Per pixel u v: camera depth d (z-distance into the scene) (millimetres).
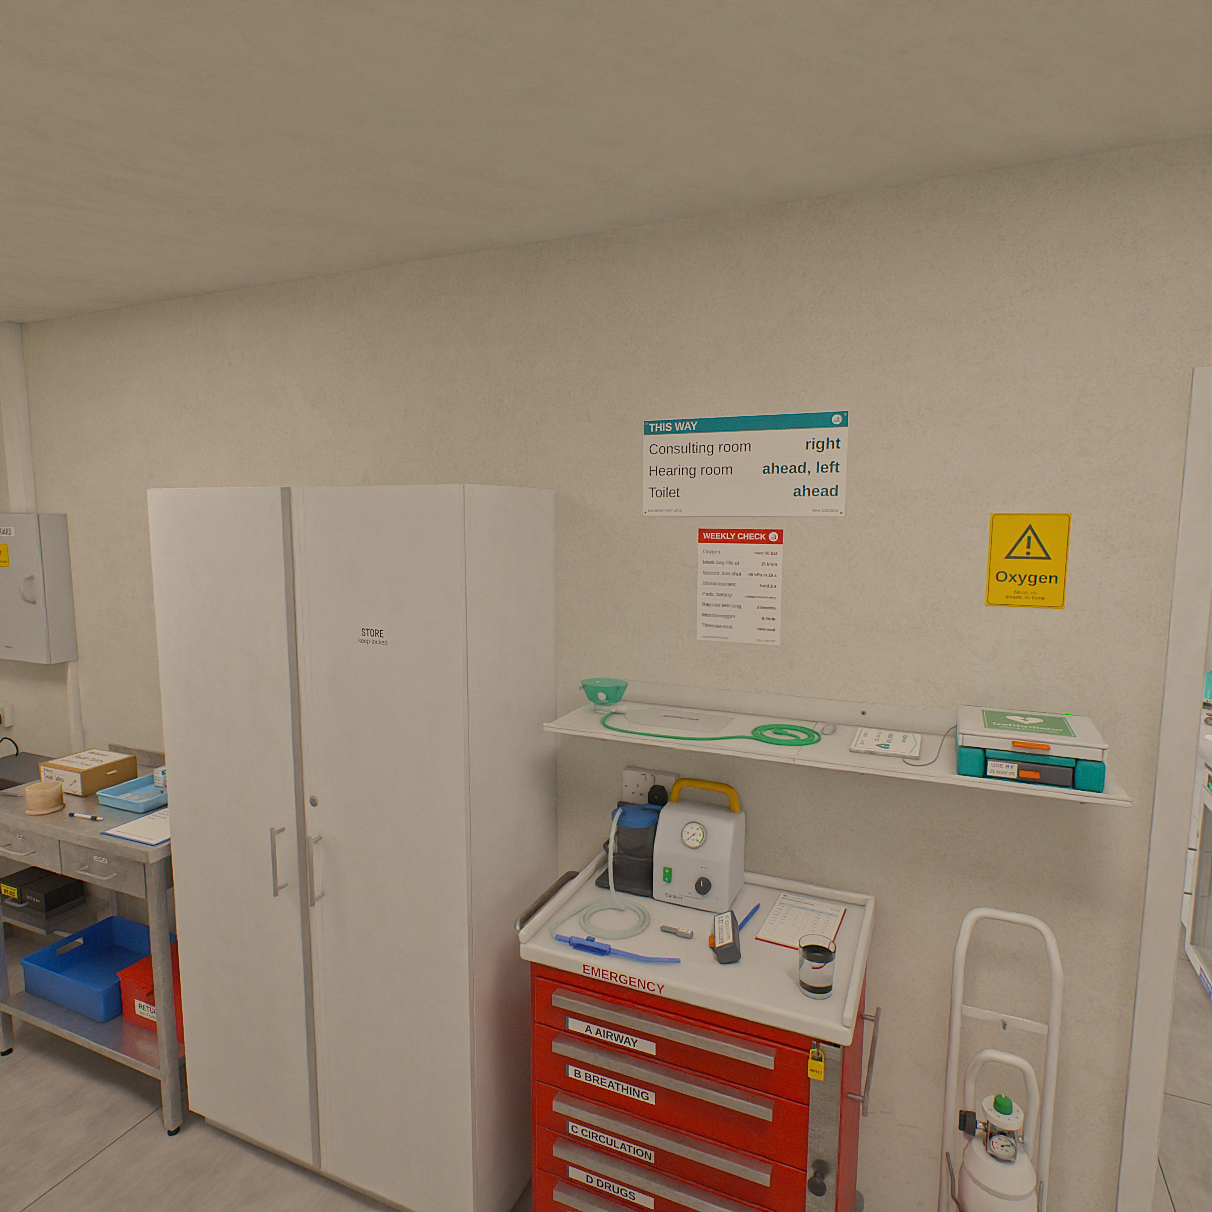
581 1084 1622
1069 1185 1732
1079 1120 1709
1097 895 1646
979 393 1633
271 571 1905
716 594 1911
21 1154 2212
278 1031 2079
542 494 1996
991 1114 1499
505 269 2051
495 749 1848
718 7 1077
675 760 2007
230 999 2144
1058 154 1513
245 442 2497
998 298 1599
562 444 2040
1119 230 1504
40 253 2110
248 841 2045
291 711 1924
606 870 1929
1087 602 1594
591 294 1961
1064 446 1581
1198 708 1525
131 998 2458
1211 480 1477
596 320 1963
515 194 1710
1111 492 1557
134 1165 2176
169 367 2600
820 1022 1394
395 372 2230
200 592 2015
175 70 1234
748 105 1335
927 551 1707
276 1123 2123
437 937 1818
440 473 2205
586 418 2004
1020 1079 1749
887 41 1153
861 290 1704
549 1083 1656
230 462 2534
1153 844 1581
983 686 1691
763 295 1790
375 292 2228
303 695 1907
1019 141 1461
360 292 2249
